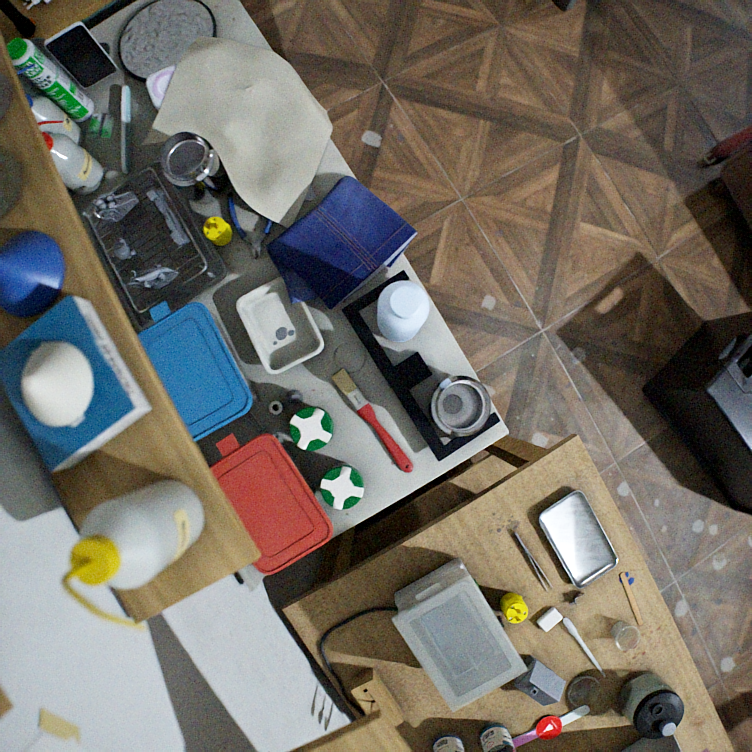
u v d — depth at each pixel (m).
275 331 0.947
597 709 0.922
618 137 1.766
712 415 1.422
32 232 0.546
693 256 1.750
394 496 0.939
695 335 1.696
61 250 0.554
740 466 1.467
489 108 1.773
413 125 1.774
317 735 0.785
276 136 0.955
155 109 0.966
